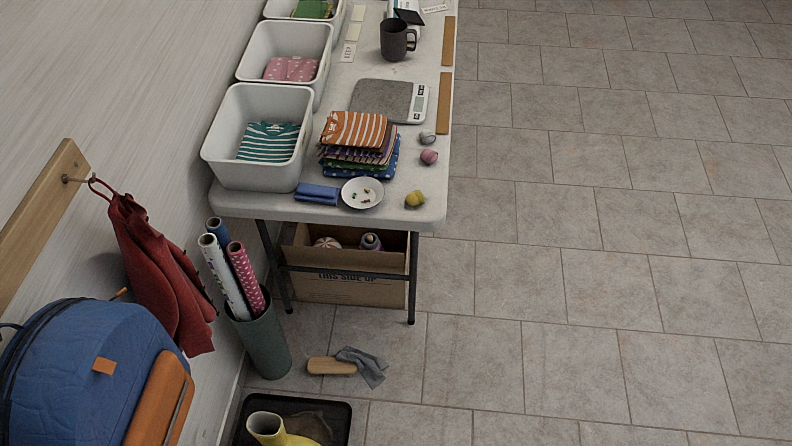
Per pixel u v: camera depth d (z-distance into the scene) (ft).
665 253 7.069
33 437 2.240
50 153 2.760
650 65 9.491
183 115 4.164
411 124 5.040
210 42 4.543
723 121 8.608
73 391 2.270
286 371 6.043
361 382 6.033
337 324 6.469
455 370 6.112
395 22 5.527
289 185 4.432
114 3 3.194
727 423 5.741
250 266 4.542
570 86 9.159
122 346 2.571
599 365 6.140
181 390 3.086
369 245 6.496
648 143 8.310
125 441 2.640
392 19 5.502
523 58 9.631
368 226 4.458
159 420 2.845
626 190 7.733
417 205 4.446
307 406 5.858
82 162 2.934
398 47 5.460
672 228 7.317
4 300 2.465
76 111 2.933
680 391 5.953
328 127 4.527
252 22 5.491
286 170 4.253
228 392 5.627
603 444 5.618
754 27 10.181
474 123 8.604
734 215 7.447
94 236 3.175
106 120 3.204
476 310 6.574
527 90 9.094
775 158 8.103
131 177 3.515
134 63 3.449
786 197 7.639
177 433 3.082
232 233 5.390
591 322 6.468
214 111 4.732
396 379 6.051
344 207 4.436
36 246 2.639
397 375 6.080
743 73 9.343
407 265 6.645
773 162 8.053
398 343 6.316
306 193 4.416
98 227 3.207
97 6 3.041
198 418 4.902
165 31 3.800
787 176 7.881
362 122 4.557
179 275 3.468
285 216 4.465
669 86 9.140
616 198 7.644
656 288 6.750
